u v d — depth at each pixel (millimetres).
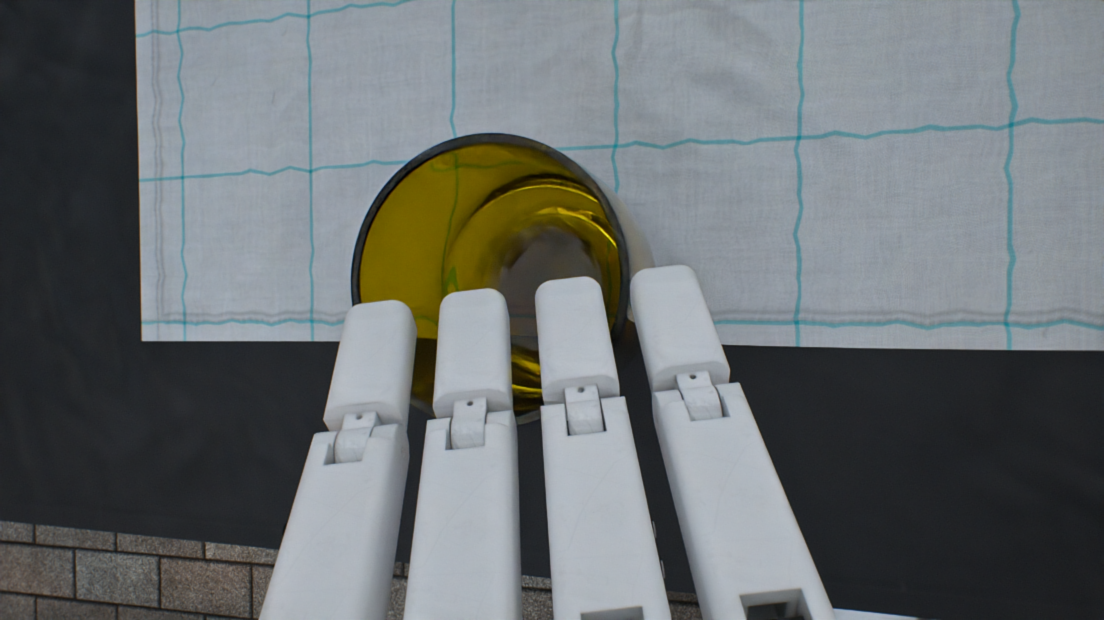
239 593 1226
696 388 118
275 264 290
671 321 128
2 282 330
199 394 301
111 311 313
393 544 107
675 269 138
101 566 1306
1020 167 219
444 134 269
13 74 327
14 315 328
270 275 290
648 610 85
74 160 318
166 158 304
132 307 310
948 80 224
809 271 235
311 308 285
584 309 132
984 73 221
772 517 94
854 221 231
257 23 291
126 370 311
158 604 1274
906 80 227
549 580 1078
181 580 1258
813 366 236
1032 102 218
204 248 299
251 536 295
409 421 275
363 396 122
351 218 280
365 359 129
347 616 89
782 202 237
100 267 315
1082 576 216
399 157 275
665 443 111
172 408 305
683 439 106
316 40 284
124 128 311
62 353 321
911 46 226
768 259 238
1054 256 216
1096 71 213
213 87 297
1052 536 218
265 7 290
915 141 226
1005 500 221
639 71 249
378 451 112
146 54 306
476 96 266
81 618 1319
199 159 299
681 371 121
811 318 235
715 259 243
